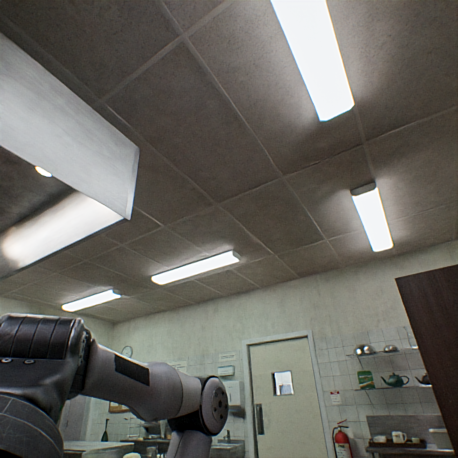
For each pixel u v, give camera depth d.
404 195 2.542
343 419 3.222
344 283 3.795
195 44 1.420
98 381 0.233
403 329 3.247
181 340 4.865
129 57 1.463
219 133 1.899
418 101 1.735
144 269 3.708
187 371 4.565
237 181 2.314
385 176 2.317
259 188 2.389
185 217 2.724
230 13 1.311
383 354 3.258
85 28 1.344
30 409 0.114
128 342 5.523
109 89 1.608
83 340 0.184
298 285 4.130
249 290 4.509
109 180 1.188
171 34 1.379
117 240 3.050
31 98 0.987
